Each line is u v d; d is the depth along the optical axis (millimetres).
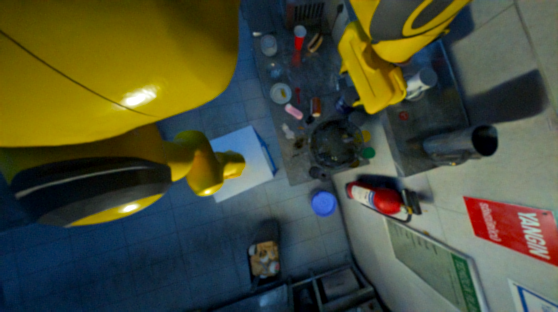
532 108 289
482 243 429
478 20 329
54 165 96
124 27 53
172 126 1613
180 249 1520
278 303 1287
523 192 328
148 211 1520
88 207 111
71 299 1388
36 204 96
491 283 430
